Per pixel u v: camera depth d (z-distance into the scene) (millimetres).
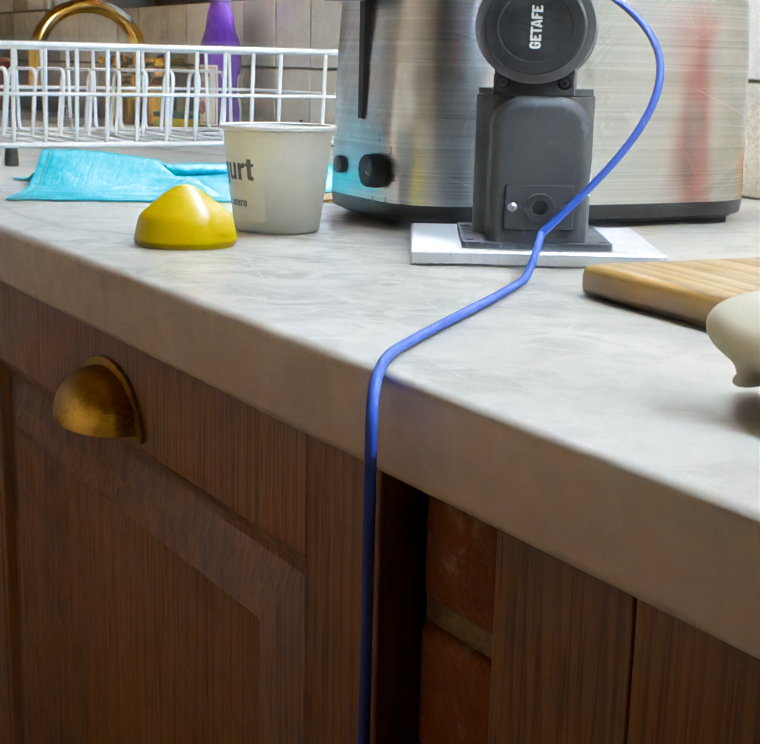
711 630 362
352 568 563
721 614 357
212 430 673
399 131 912
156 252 786
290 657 636
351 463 555
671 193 968
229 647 684
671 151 961
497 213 762
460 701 534
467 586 524
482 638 524
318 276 710
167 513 749
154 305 676
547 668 454
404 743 570
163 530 751
